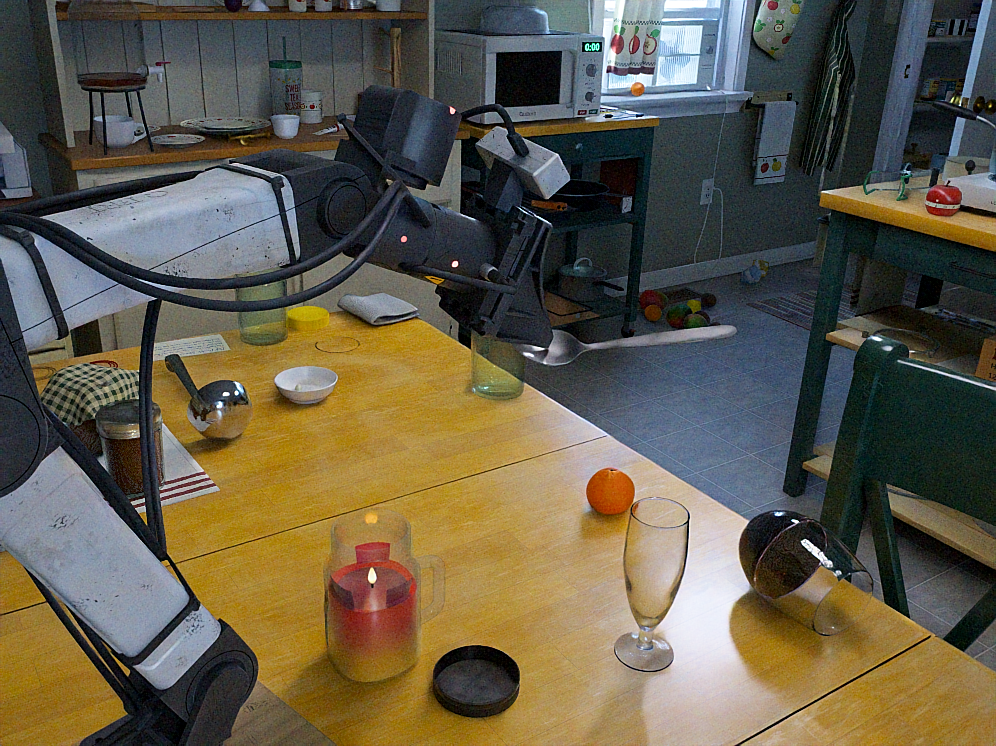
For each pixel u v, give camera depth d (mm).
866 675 885
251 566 1012
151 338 750
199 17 2650
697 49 4095
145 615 604
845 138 4471
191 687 639
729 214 4504
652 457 2876
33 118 2744
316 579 995
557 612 956
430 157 666
